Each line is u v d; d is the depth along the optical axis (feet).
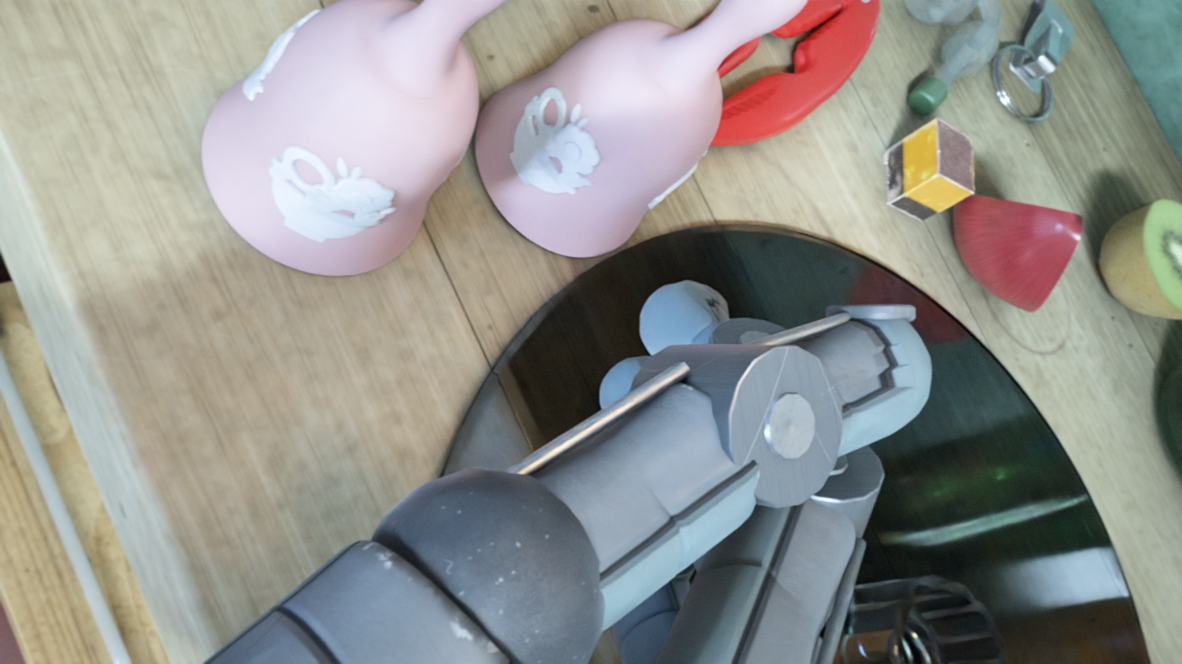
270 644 0.335
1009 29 1.779
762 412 0.431
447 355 0.996
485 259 1.057
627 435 0.421
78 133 0.886
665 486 0.410
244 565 0.836
